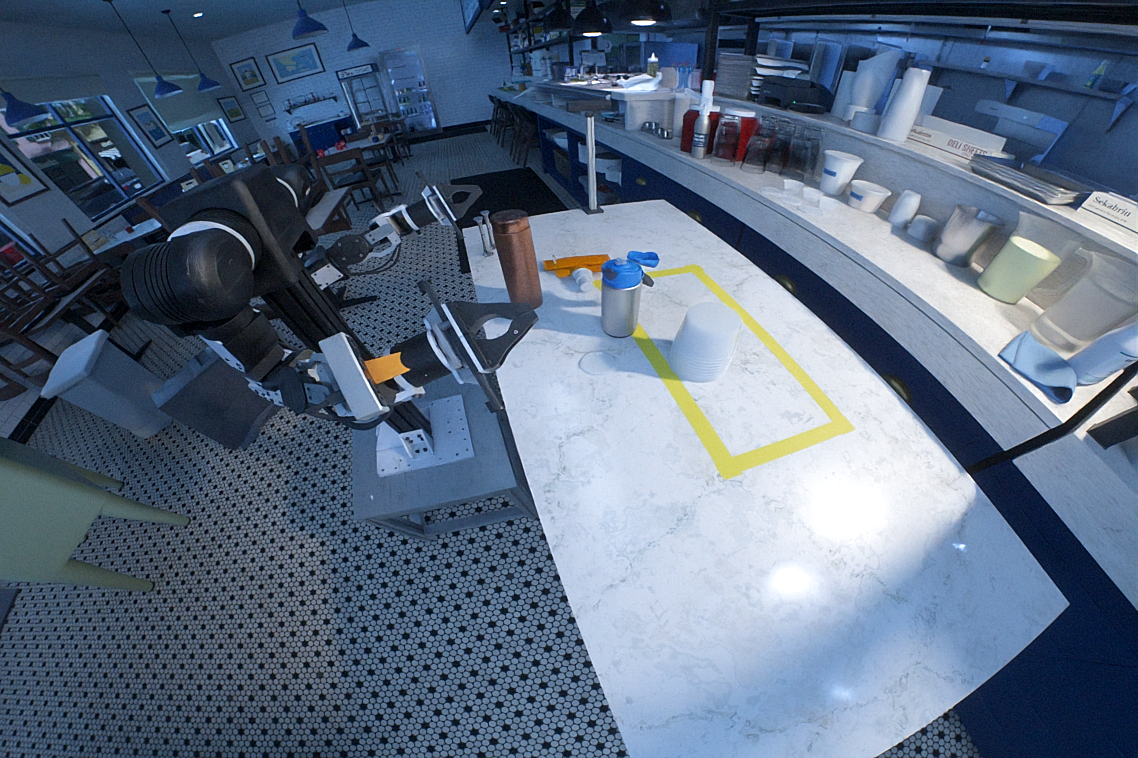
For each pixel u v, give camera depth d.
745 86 1.141
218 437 1.269
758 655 0.347
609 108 0.886
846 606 0.373
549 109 2.452
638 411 0.633
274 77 4.317
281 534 1.118
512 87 4.294
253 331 0.341
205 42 3.327
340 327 0.554
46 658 0.631
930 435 0.542
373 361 0.316
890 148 0.729
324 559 1.061
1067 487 0.337
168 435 1.446
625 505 0.517
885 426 0.567
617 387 0.672
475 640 0.890
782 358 0.698
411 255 2.469
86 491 0.743
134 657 0.709
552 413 0.640
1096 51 0.939
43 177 1.600
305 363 0.351
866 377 0.649
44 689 0.556
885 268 0.624
